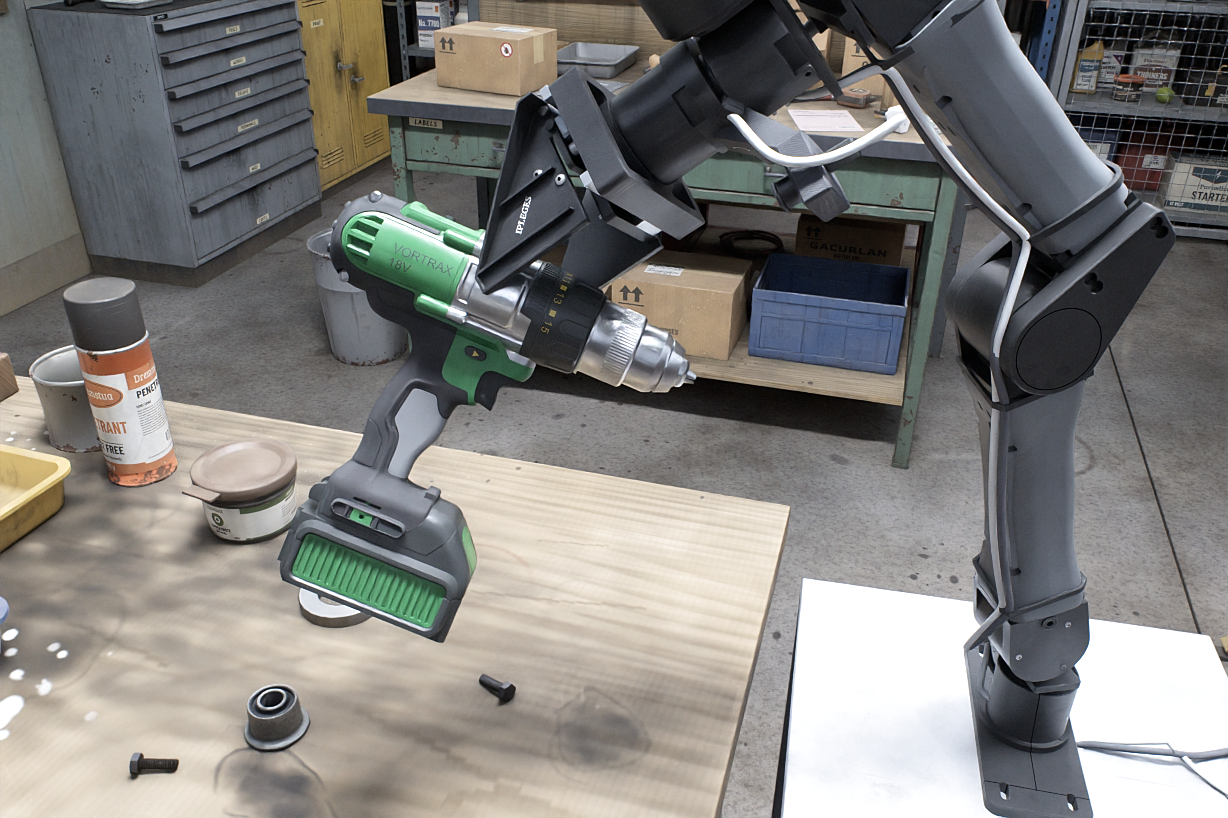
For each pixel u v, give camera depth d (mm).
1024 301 603
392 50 5411
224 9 3594
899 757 806
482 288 556
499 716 765
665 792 706
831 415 2945
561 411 2943
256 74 3836
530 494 1026
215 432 1124
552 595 889
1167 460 2754
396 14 5316
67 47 3381
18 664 805
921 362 2548
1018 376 609
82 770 715
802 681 878
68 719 756
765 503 1018
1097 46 4312
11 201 3426
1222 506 2564
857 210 2420
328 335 3370
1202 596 2252
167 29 3309
